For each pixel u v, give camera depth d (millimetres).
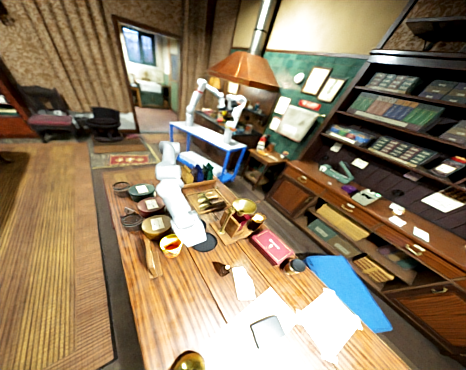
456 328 1147
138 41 4589
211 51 3059
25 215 1525
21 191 1735
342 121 1681
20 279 1135
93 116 2868
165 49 4667
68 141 2752
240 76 1987
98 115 2891
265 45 2149
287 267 701
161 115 5007
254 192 2571
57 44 2181
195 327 519
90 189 1948
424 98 1071
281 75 2088
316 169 1846
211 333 515
